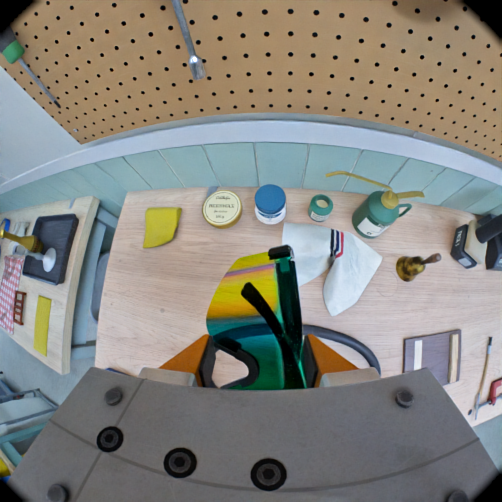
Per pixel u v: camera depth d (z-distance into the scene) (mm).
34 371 1347
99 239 667
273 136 317
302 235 389
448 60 103
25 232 585
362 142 292
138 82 198
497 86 89
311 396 52
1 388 1153
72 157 363
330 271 386
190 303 431
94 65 157
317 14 112
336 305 381
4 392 1129
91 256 632
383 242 410
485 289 334
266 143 339
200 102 240
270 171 419
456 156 244
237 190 487
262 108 245
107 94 208
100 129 275
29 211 627
